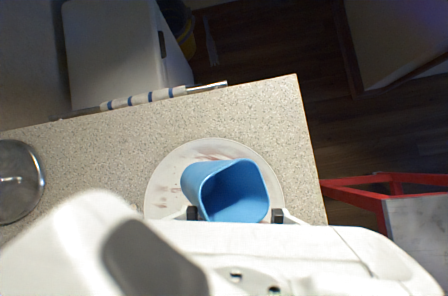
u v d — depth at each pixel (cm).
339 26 127.1
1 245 39.6
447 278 42.5
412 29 81.9
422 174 83.1
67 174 39.5
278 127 36.6
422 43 78.9
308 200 35.1
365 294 9.5
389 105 122.3
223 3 128.4
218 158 34.9
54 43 73.1
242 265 10.4
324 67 127.6
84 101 69.7
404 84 122.5
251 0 128.7
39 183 38.8
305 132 36.1
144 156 38.4
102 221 5.2
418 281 10.4
